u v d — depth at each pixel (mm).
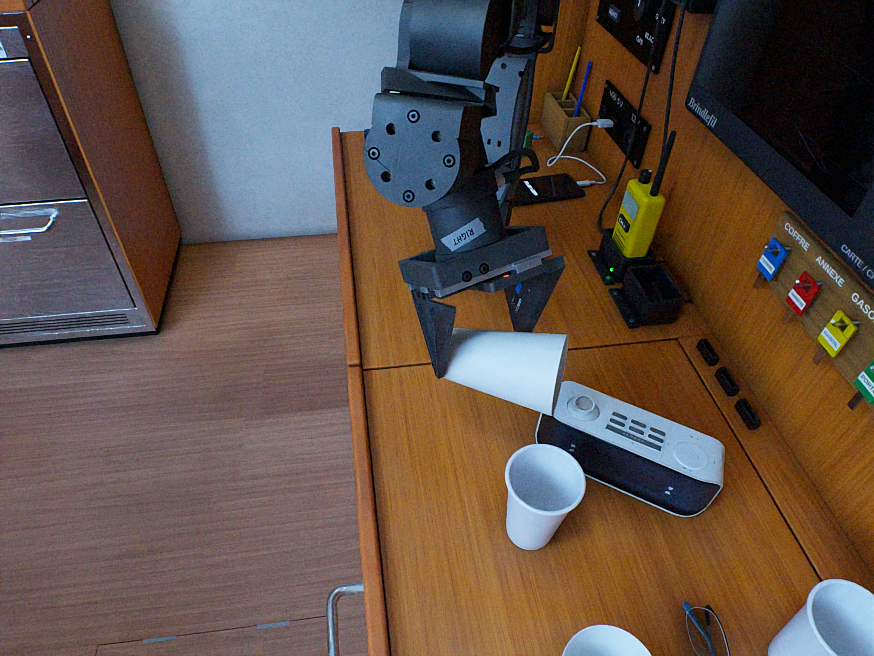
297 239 2207
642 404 688
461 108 332
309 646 1207
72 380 1684
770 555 558
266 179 2034
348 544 1370
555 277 462
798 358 625
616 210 982
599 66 1039
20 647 1170
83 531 1360
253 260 2108
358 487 584
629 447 557
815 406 606
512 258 435
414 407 673
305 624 1238
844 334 527
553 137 1135
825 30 505
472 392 692
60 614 1223
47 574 1282
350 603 1274
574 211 975
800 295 577
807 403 617
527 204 980
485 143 679
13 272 1539
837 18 491
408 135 342
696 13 742
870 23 459
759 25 587
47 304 1632
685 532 573
